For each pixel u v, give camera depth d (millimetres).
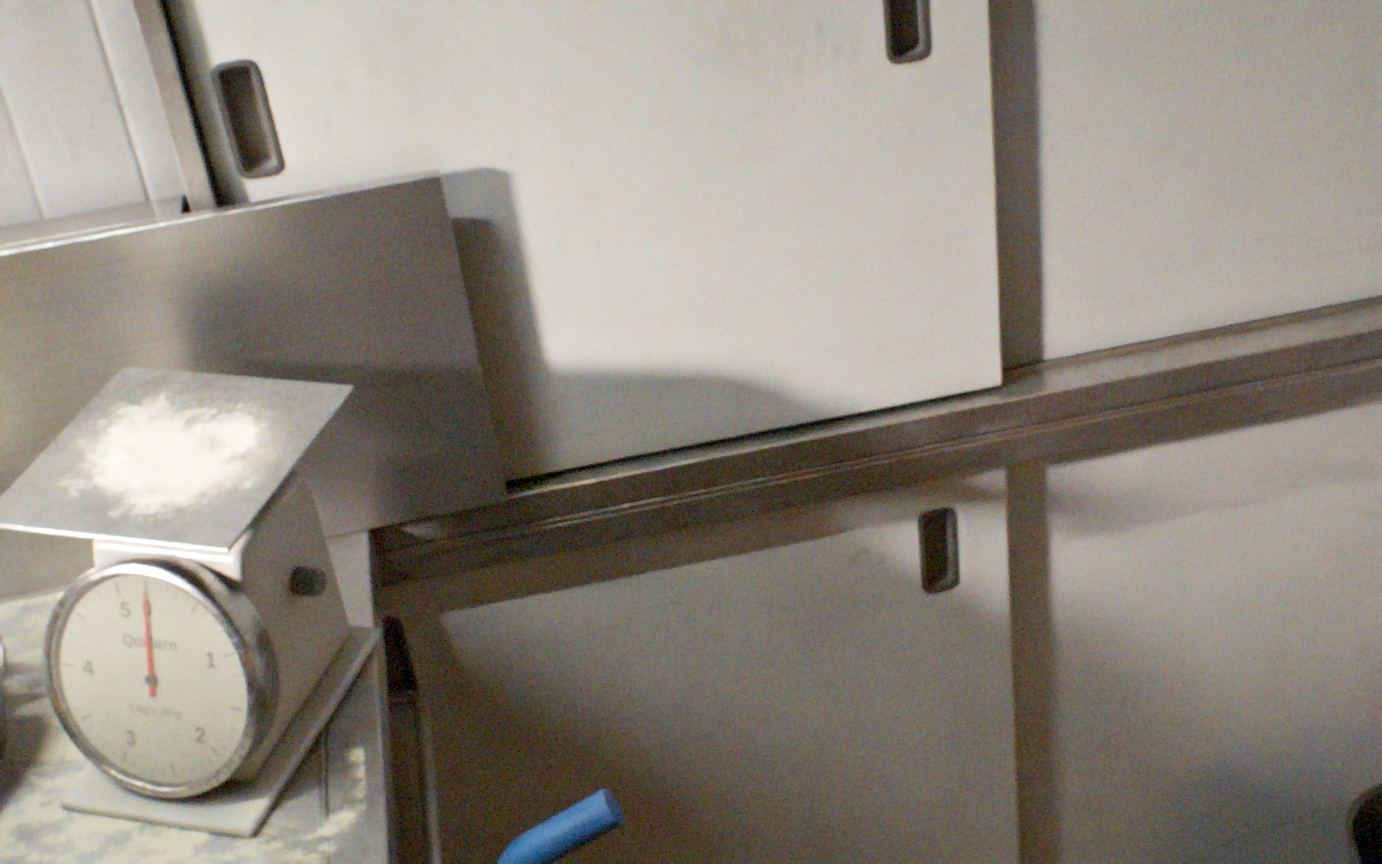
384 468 1590
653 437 1658
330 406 1375
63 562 1585
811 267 1597
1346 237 1701
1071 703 1940
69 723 1373
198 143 1435
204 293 1480
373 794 1371
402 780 1812
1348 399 1796
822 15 1482
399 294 1509
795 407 1667
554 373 1608
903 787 1929
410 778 1812
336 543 1610
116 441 1368
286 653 1403
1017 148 1598
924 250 1607
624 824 1890
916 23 1512
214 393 1405
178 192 1483
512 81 1467
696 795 1886
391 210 1471
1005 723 1907
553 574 1717
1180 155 1628
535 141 1496
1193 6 1558
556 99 1481
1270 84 1607
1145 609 1890
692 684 1811
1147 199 1645
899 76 1520
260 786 1374
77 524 1293
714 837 1920
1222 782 2037
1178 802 2042
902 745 1898
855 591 1786
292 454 1332
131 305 1475
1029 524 1810
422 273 1503
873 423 1675
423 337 1533
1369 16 1590
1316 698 1996
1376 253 1715
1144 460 1793
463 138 1485
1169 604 1892
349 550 1601
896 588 1792
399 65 1445
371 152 1478
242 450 1341
